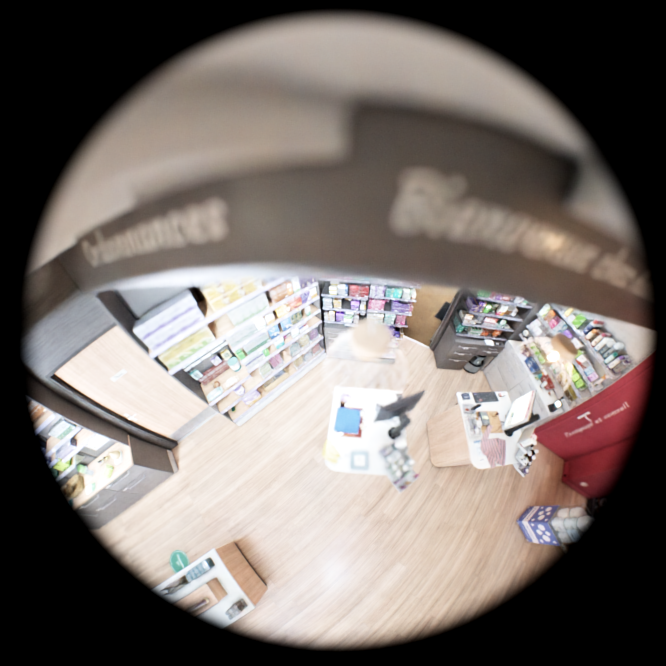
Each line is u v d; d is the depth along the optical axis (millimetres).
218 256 534
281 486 1891
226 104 140
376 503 1746
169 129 118
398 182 347
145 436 1625
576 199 204
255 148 208
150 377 1527
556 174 224
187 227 457
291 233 468
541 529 910
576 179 206
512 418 1228
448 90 153
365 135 283
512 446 1244
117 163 98
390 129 267
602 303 408
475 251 430
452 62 89
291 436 2362
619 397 838
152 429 1735
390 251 477
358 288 2239
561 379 1497
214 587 692
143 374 1450
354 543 1427
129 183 122
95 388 1042
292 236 475
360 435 1491
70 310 700
